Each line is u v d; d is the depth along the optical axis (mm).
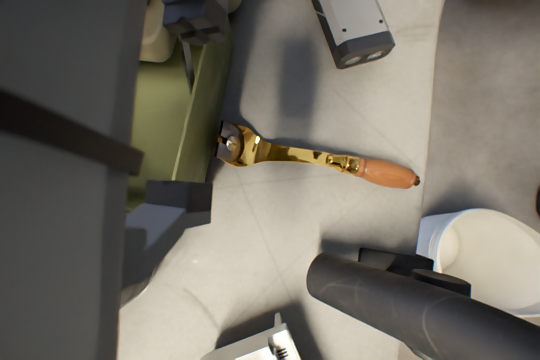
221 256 299
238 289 295
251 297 294
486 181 1005
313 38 315
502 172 1005
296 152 279
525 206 992
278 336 228
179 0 94
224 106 313
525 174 1002
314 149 304
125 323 298
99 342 51
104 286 52
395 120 303
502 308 748
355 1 277
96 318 50
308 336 288
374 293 186
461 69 1045
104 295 52
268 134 308
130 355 295
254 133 309
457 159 1017
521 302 752
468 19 1061
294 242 297
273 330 236
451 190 1009
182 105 312
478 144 1018
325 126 306
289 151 283
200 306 296
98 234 50
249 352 215
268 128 309
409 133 301
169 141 310
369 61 306
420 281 182
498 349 135
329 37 293
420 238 885
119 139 54
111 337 54
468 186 1007
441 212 1004
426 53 307
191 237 302
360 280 199
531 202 993
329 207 298
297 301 292
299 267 294
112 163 50
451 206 1004
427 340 154
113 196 53
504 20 1053
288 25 318
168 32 180
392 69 308
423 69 306
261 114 310
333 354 285
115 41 51
